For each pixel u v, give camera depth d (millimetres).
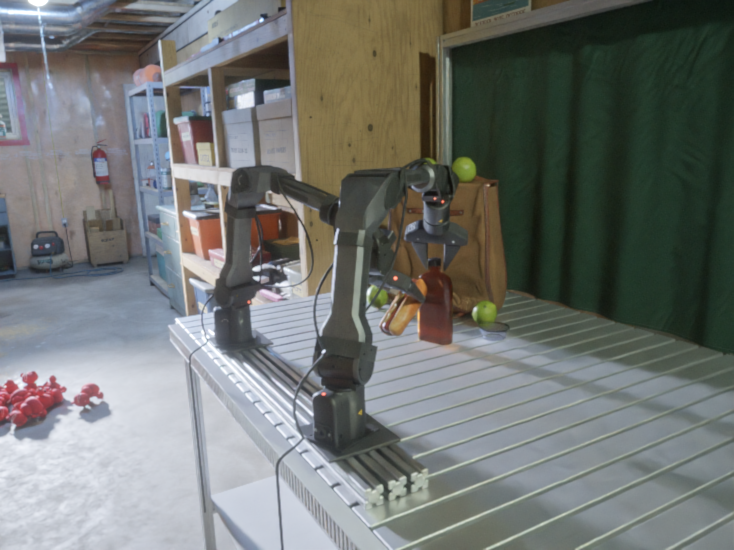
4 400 3099
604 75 1571
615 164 1574
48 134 6777
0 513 2269
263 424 1106
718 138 1330
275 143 2305
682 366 1302
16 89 6555
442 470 928
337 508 846
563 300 1800
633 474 900
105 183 6994
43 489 2420
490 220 1668
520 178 1885
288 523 1782
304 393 1154
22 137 6660
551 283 1829
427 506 845
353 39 2057
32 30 4715
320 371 946
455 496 868
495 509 829
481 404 1151
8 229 6327
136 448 2723
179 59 5551
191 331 1661
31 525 2190
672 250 1472
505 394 1191
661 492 853
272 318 1760
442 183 1233
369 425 995
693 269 1426
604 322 1617
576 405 1133
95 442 2791
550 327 1591
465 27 2119
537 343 1486
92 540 2095
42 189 6880
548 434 1034
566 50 1666
